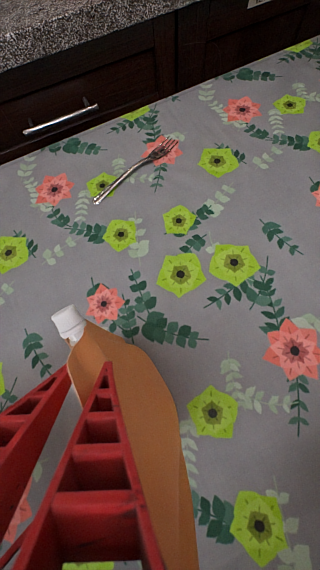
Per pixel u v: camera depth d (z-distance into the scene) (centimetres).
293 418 25.6
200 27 46.9
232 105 43.3
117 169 40.3
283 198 35.4
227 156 39.2
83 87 48.4
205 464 24.9
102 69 47.0
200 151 40.1
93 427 8.3
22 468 7.5
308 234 33.0
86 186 39.6
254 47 55.3
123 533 5.7
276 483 23.8
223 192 36.8
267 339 28.7
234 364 28.0
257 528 22.7
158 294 31.9
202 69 54.1
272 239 33.2
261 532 22.6
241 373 27.6
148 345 29.6
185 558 9.7
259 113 42.0
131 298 32.0
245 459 24.7
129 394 14.5
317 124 40.0
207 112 43.3
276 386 26.8
